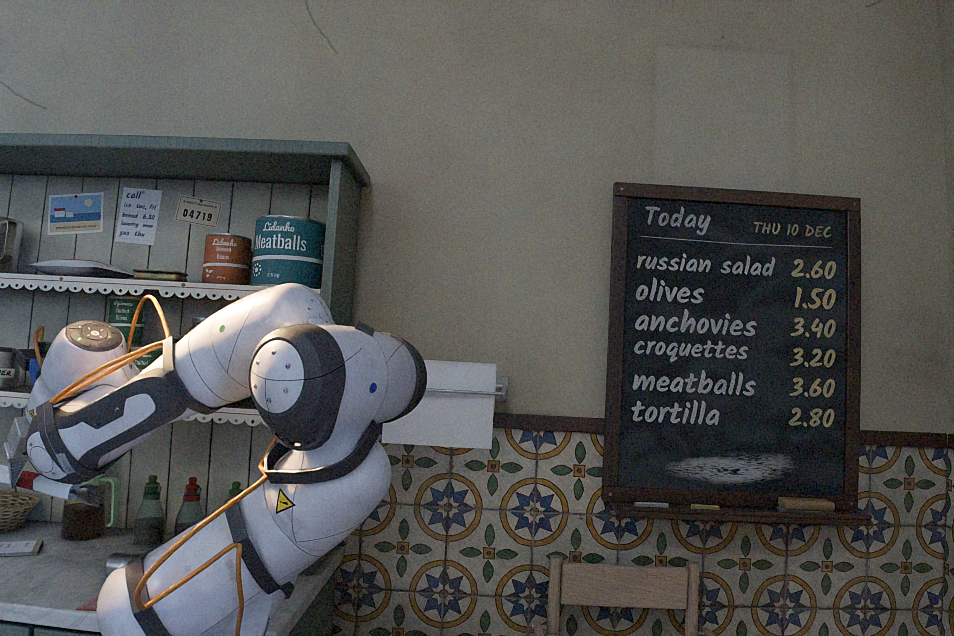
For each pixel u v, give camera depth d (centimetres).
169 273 128.1
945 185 144.6
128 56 149.2
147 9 150.1
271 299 65.2
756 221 141.8
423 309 143.3
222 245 130.1
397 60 148.3
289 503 59.7
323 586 126.4
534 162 145.9
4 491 138.2
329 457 59.3
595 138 146.3
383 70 148.1
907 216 144.1
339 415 57.5
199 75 148.5
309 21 149.4
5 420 139.6
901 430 140.0
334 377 55.6
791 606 137.0
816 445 137.5
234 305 67.8
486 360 142.2
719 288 140.6
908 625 136.3
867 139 145.7
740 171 145.3
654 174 145.4
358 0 149.7
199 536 64.4
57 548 120.3
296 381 54.2
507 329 142.8
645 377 139.0
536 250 144.2
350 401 58.0
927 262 143.1
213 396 68.4
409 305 143.4
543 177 145.6
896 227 143.9
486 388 127.4
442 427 126.8
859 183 144.8
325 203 143.0
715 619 137.0
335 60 148.5
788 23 148.3
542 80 147.5
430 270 144.0
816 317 139.8
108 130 147.6
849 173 145.1
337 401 56.3
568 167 145.7
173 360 66.8
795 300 140.2
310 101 147.7
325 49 148.7
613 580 130.0
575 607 137.5
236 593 62.9
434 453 140.6
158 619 59.5
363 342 61.1
